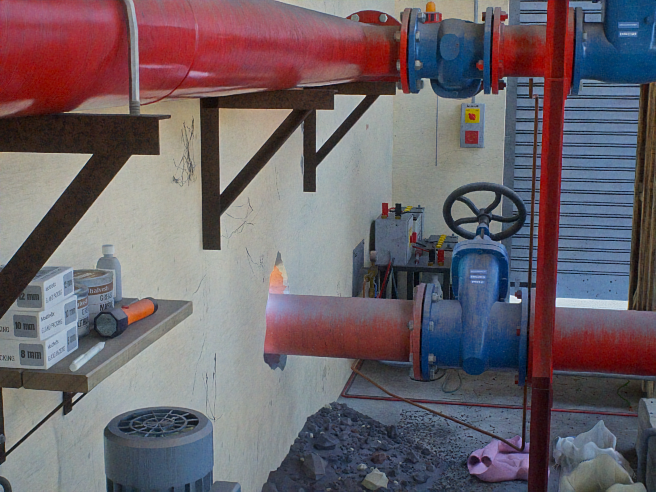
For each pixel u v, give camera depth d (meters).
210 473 1.759
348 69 3.099
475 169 6.618
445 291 5.738
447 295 5.740
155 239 2.397
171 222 2.503
